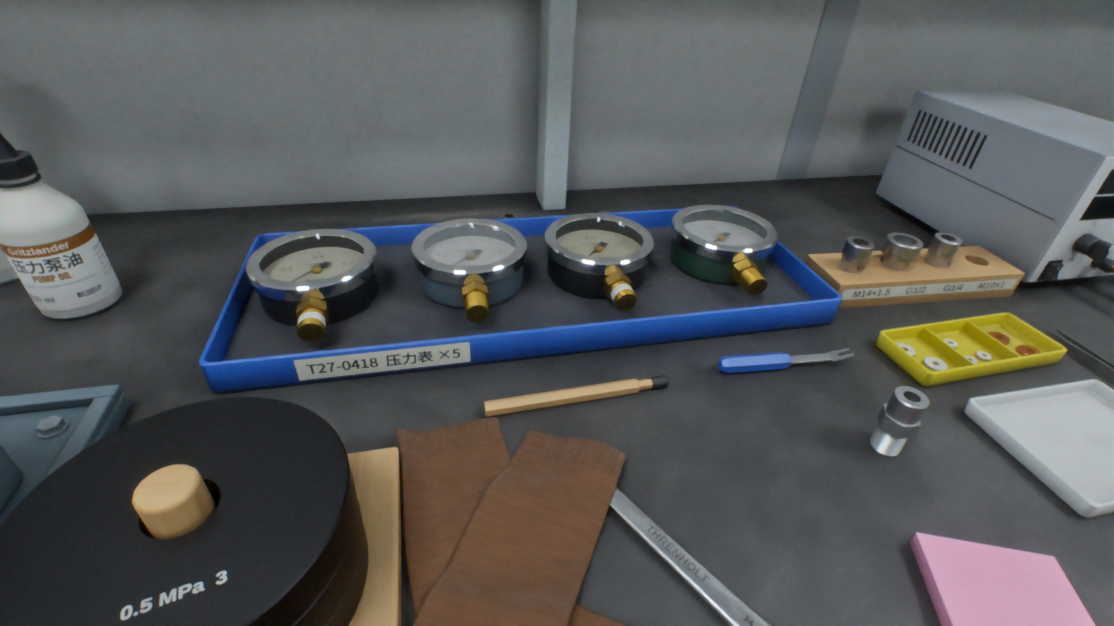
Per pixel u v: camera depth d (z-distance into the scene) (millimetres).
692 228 600
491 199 728
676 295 537
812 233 686
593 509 336
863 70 767
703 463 381
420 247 506
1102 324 545
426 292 509
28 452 347
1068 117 610
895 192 736
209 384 409
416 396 422
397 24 610
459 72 652
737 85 739
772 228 570
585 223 582
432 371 446
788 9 696
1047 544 340
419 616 282
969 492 370
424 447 376
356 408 409
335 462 264
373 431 392
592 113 716
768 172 827
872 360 483
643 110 729
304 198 695
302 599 223
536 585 298
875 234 691
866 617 299
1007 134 586
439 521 332
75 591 210
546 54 605
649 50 687
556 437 391
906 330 498
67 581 213
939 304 563
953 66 795
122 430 275
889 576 319
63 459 334
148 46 571
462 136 695
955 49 781
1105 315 559
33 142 596
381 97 649
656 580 311
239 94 614
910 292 553
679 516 345
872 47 751
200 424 280
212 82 602
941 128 661
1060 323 543
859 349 495
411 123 673
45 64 561
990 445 406
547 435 392
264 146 650
